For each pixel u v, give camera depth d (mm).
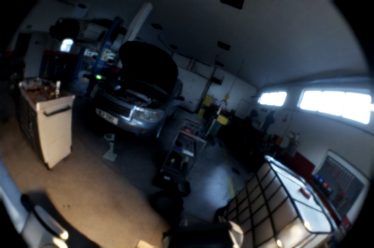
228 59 5653
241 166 3760
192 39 5107
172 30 4766
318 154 1504
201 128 2328
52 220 67
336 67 869
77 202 800
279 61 2932
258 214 771
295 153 2278
